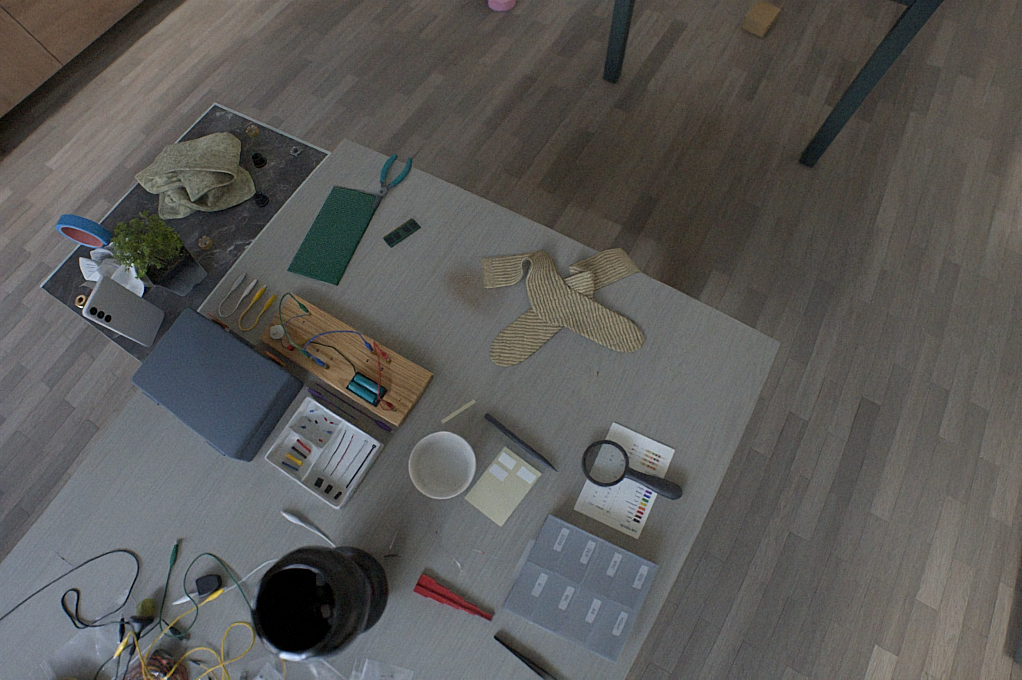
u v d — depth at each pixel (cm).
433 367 81.3
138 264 80.3
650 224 175.8
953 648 125.4
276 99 205.8
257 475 76.2
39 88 217.6
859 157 184.3
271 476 76.0
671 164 184.9
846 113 156.5
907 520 137.6
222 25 226.7
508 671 65.5
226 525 73.6
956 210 174.5
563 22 215.5
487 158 188.5
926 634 126.8
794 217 175.3
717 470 73.9
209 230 98.6
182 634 67.3
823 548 136.3
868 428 147.7
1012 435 144.6
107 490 75.9
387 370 79.7
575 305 82.7
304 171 102.6
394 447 77.0
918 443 145.2
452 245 89.0
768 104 194.9
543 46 210.0
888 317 160.3
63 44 199.4
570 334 82.3
